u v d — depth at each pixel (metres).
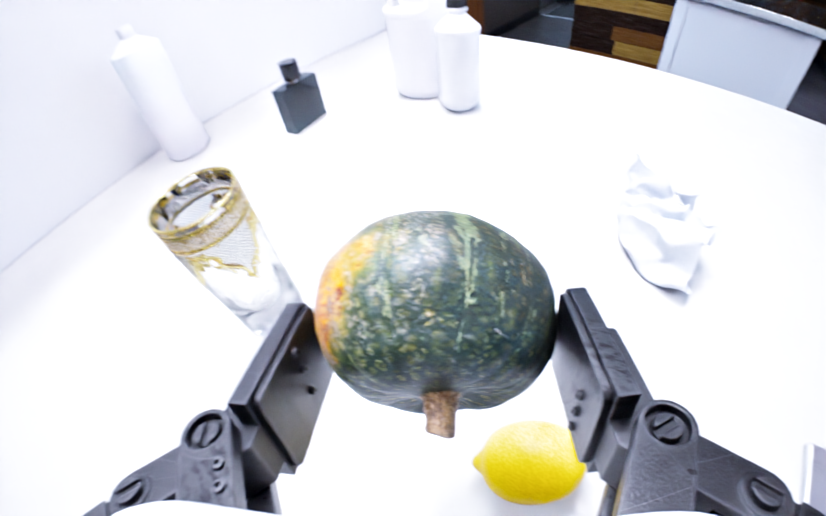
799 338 0.251
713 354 0.256
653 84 0.601
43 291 0.372
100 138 0.489
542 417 0.244
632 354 0.267
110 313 0.338
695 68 1.099
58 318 0.338
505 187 0.416
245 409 0.068
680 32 1.065
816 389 0.220
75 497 0.208
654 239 0.307
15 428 0.245
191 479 0.054
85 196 0.502
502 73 0.652
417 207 0.404
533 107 0.547
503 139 0.487
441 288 0.072
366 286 0.076
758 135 0.473
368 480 0.224
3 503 0.197
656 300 0.297
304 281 0.347
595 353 0.073
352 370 0.081
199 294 0.346
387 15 0.494
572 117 0.520
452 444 0.237
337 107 0.606
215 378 0.281
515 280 0.079
